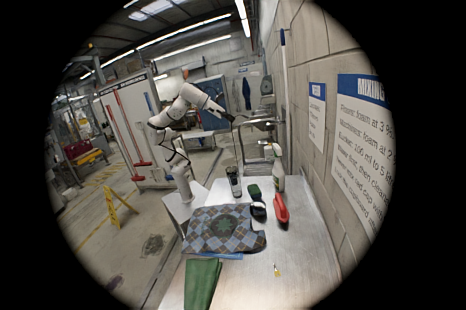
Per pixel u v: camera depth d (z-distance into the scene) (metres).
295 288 0.439
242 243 0.621
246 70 4.741
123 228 2.066
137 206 2.495
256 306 0.418
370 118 0.267
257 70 4.671
